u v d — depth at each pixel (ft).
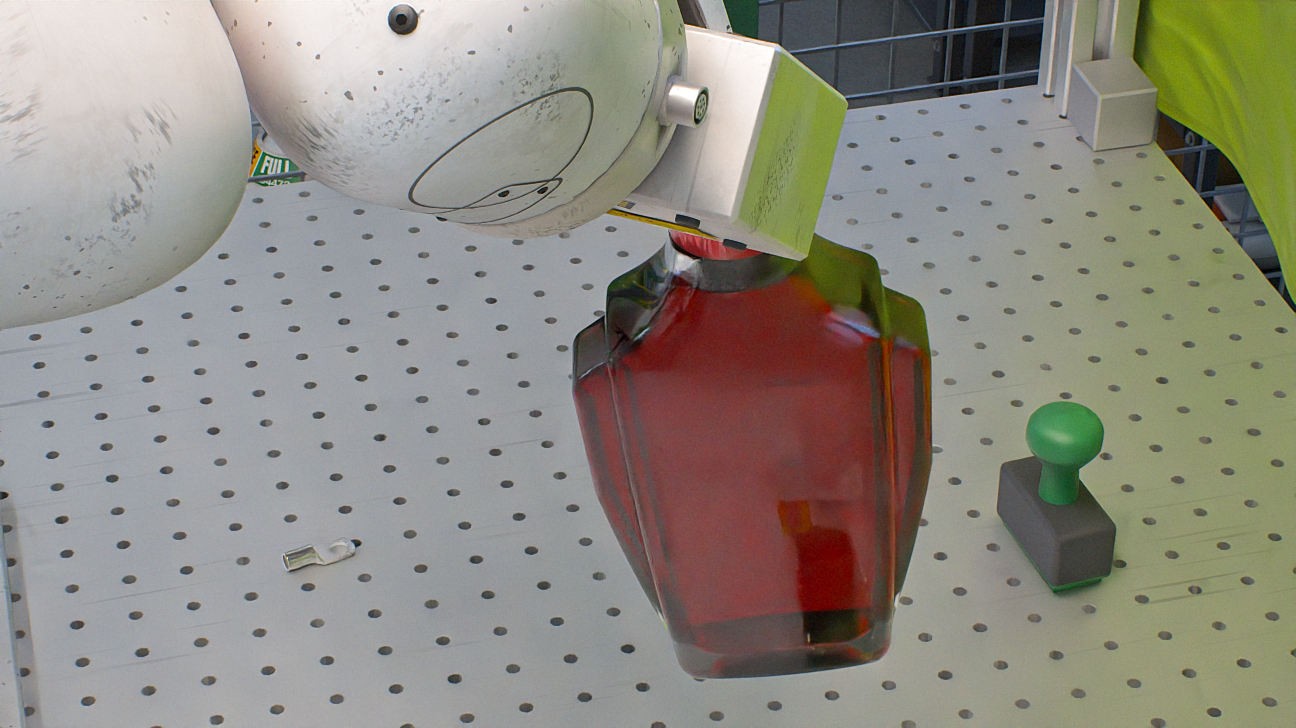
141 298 4.602
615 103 1.905
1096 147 4.996
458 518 4.120
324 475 4.206
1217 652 3.878
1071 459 3.891
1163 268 4.688
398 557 4.044
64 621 3.924
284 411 4.341
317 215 4.818
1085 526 3.930
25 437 4.282
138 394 4.377
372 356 4.466
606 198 2.015
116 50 1.586
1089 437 3.889
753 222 2.111
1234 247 4.744
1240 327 4.543
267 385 4.399
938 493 4.174
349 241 4.749
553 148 1.869
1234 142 4.951
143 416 4.329
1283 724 3.756
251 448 4.261
